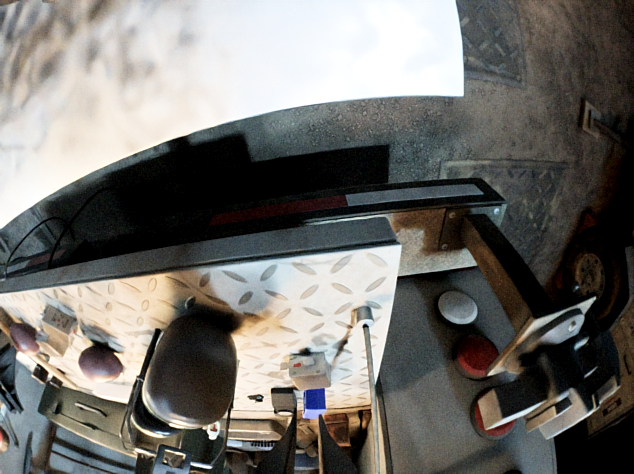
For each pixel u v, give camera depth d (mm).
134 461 1072
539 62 520
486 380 400
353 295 230
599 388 150
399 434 379
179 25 112
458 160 928
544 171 877
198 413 188
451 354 465
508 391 225
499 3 393
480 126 813
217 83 142
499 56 583
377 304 238
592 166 754
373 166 988
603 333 180
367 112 841
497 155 885
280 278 217
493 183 976
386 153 946
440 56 120
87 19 89
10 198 189
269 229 537
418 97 780
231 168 1012
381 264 203
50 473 505
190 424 185
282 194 1094
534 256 1263
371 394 232
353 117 859
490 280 404
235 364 230
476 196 489
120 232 1243
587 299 208
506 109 735
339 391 403
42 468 477
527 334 247
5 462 290
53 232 1239
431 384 432
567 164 809
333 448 161
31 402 600
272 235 228
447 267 596
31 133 144
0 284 309
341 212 524
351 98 148
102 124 154
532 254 1253
